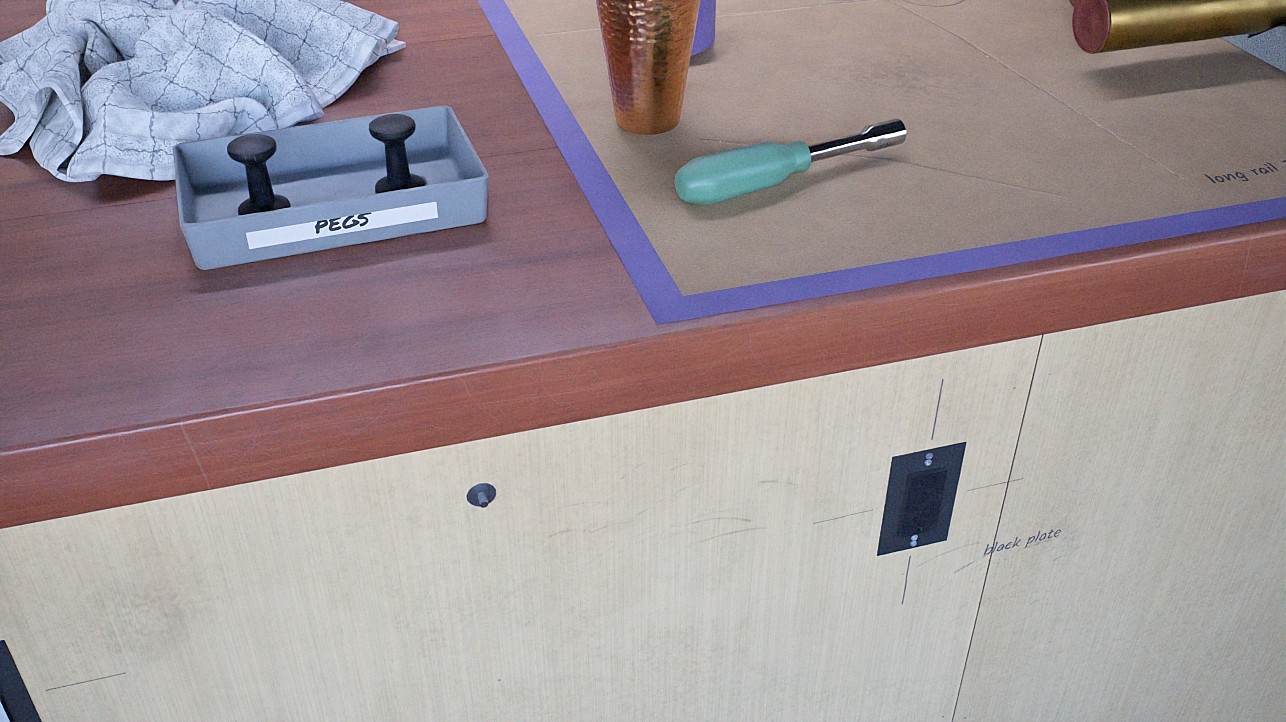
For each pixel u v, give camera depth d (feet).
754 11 3.662
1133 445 3.439
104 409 2.089
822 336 2.380
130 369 2.183
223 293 2.389
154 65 2.906
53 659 2.743
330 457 2.201
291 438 2.152
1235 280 2.636
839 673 3.649
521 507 2.895
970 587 3.595
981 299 2.448
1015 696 4.008
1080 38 3.248
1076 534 3.599
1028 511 3.470
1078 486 3.472
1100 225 2.601
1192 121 3.026
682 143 2.927
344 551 2.812
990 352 3.059
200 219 2.603
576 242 2.549
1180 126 3.002
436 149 2.871
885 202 2.685
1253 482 3.712
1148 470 3.525
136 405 2.098
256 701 3.004
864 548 3.351
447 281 2.424
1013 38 3.481
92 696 2.839
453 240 2.556
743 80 3.237
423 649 3.071
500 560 2.973
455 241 2.552
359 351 2.228
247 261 2.472
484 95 3.164
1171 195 2.710
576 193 2.725
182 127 2.770
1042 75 3.262
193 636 2.825
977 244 2.536
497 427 2.273
